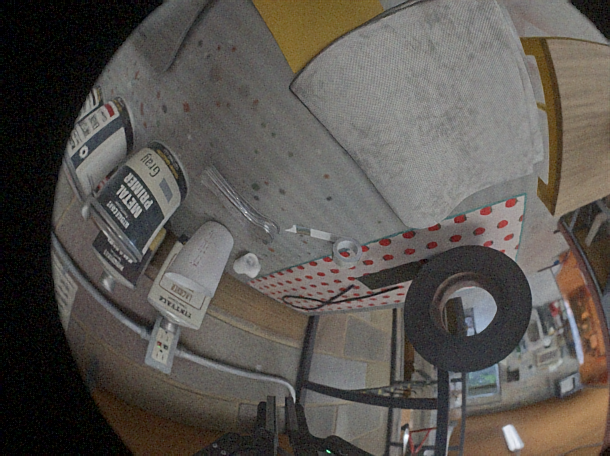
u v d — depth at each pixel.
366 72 0.078
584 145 0.122
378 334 0.955
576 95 0.076
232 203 0.167
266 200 0.187
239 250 0.279
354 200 0.181
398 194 0.141
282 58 0.077
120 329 0.096
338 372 0.606
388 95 0.089
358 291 0.353
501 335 0.133
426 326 0.188
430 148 0.116
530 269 1.830
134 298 0.152
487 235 0.201
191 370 0.212
